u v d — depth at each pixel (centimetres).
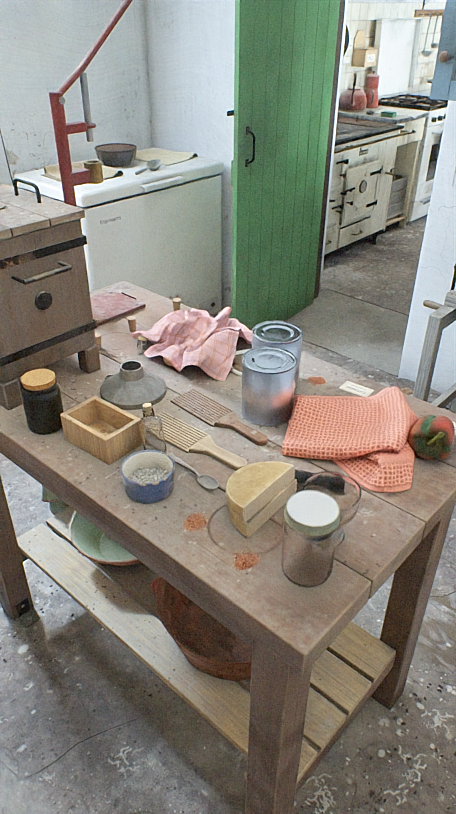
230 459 108.0
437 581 195.7
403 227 498.9
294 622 81.2
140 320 156.9
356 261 434.0
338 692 138.3
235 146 262.7
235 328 137.7
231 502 92.7
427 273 268.3
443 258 260.6
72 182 139.7
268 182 289.9
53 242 115.2
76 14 288.5
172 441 113.1
